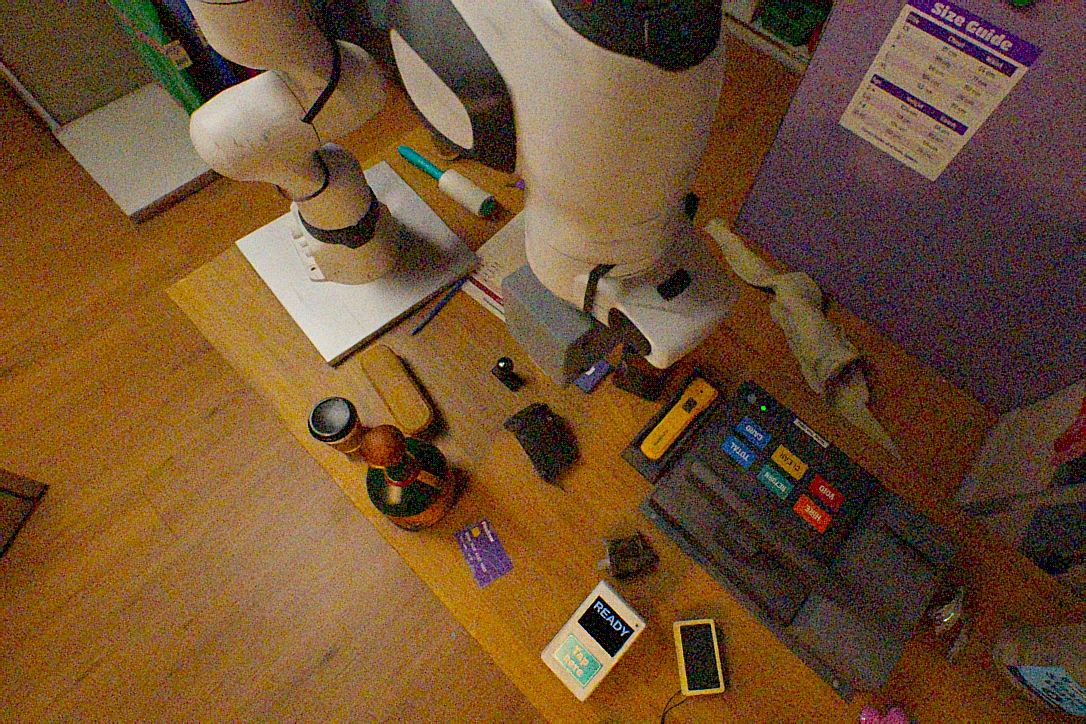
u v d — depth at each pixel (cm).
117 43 224.8
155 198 214.7
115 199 213.3
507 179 123.8
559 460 93.4
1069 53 127.2
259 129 75.2
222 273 108.5
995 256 167.8
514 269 113.1
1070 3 121.9
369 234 100.3
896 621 79.3
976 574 92.3
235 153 75.0
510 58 25.5
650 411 101.4
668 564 89.9
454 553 88.6
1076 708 77.7
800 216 207.6
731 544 82.5
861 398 197.7
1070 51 126.9
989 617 89.5
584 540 90.7
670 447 97.4
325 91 76.5
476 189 116.1
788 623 84.8
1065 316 164.9
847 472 93.4
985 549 94.3
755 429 95.4
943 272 182.6
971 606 90.0
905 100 157.3
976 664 86.3
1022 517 148.6
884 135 167.5
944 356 203.3
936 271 184.1
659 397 102.8
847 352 191.0
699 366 106.2
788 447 94.7
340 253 101.1
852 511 90.5
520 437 92.2
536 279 39.3
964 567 92.7
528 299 38.5
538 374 103.3
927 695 84.0
